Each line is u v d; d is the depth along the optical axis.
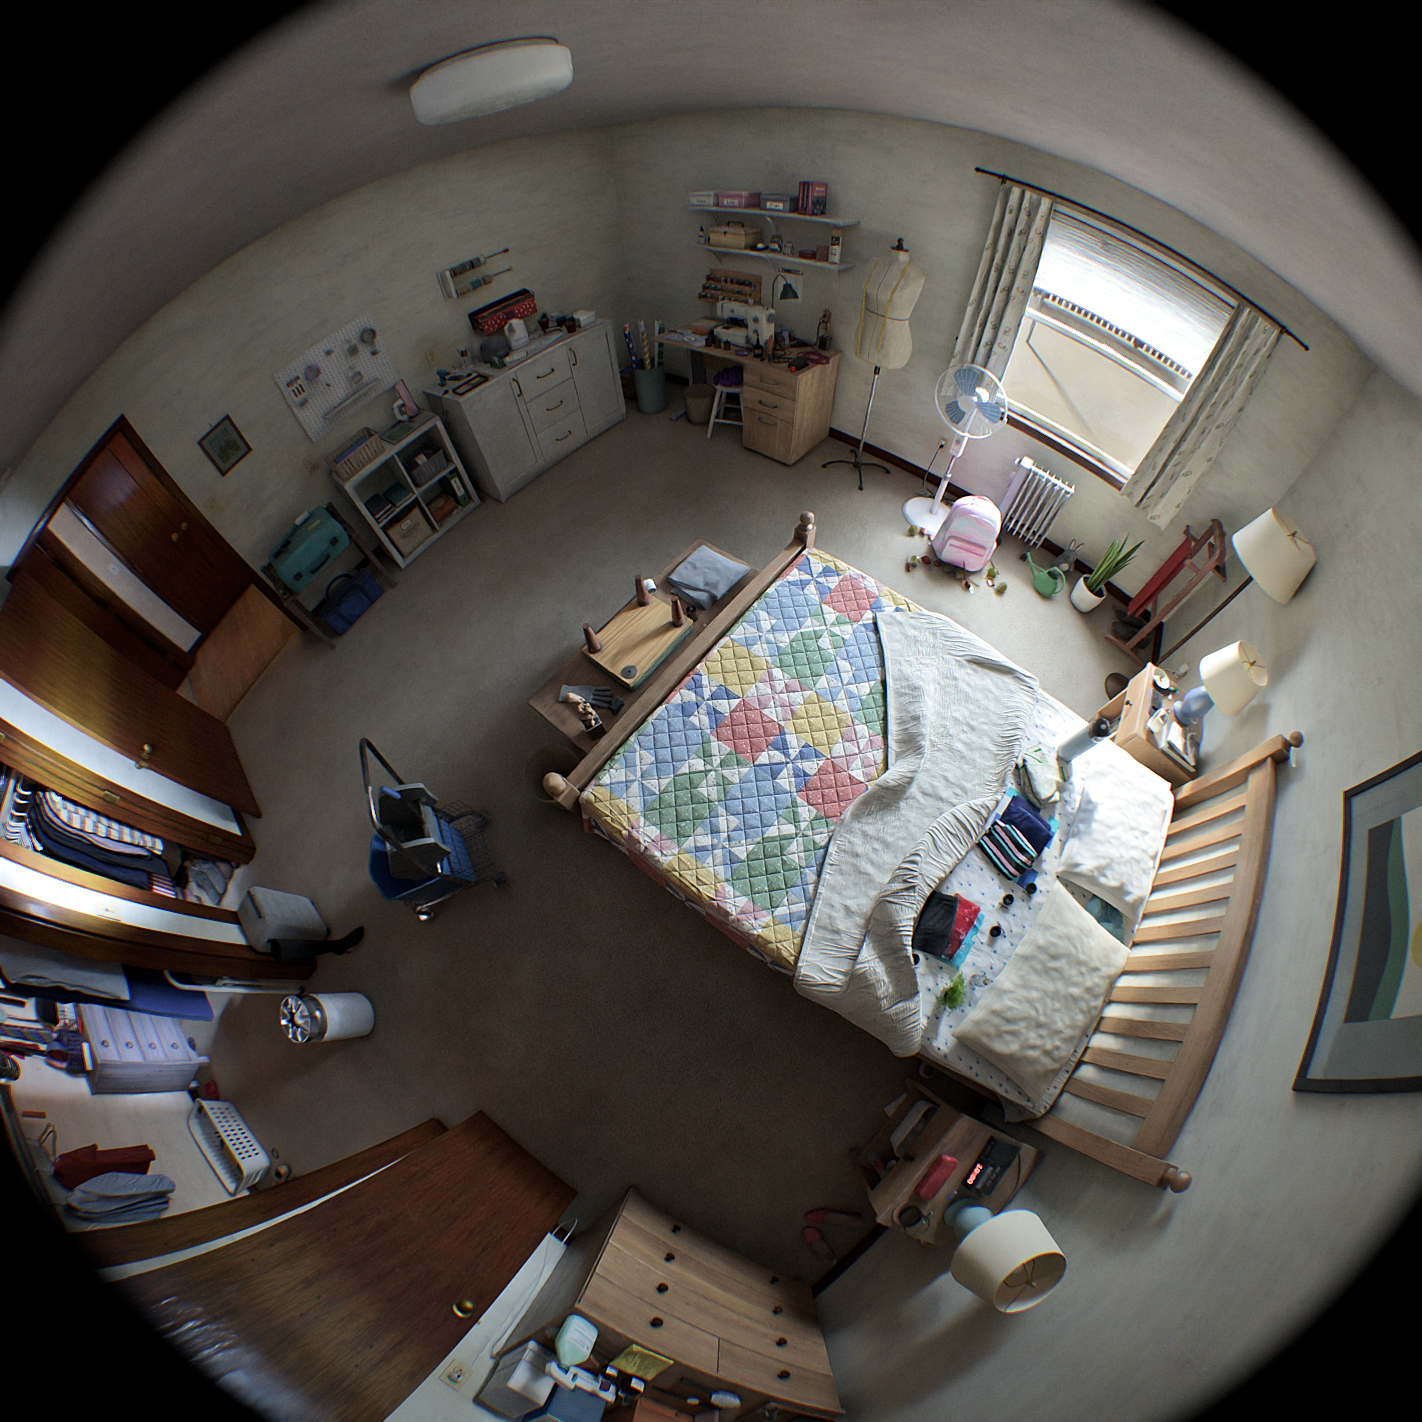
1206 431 1.419
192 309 0.769
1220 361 1.073
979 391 2.016
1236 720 1.364
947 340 2.152
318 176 0.476
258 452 1.682
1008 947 1.309
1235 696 1.245
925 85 0.473
